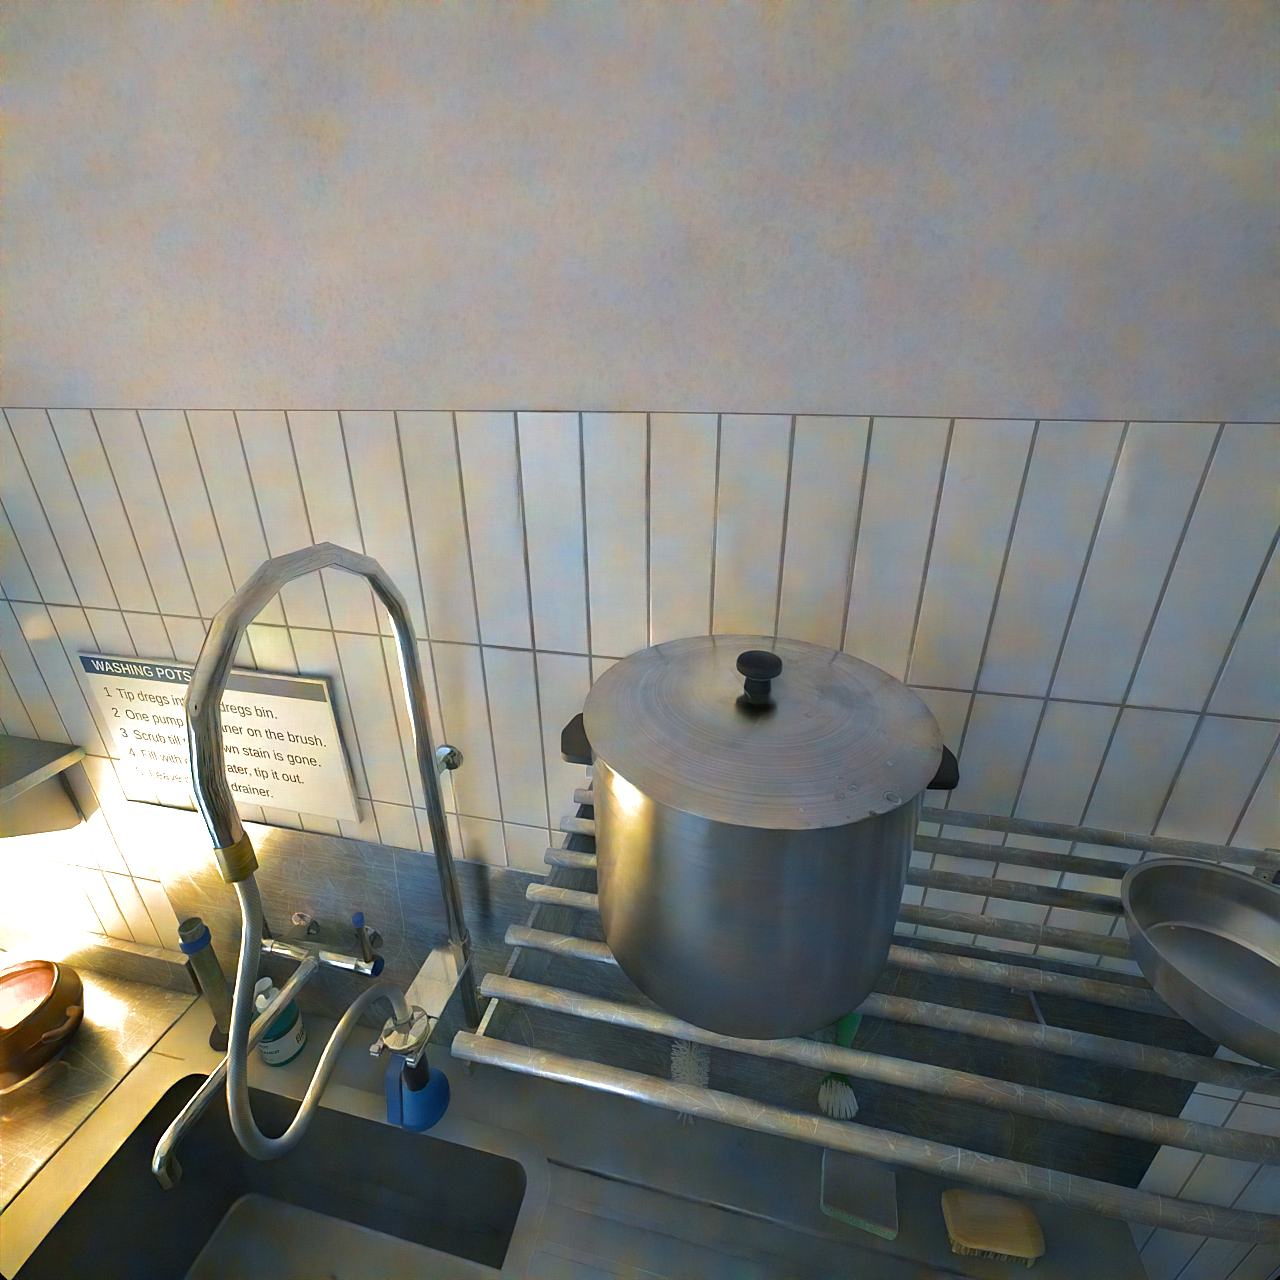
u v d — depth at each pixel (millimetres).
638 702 443
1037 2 413
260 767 874
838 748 386
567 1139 931
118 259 630
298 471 683
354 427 646
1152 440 497
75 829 1056
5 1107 974
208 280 618
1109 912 528
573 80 487
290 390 645
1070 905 534
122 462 730
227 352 644
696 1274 800
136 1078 1015
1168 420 489
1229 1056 717
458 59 498
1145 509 517
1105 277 463
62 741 967
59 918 1187
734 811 347
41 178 614
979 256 474
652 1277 795
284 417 660
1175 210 439
